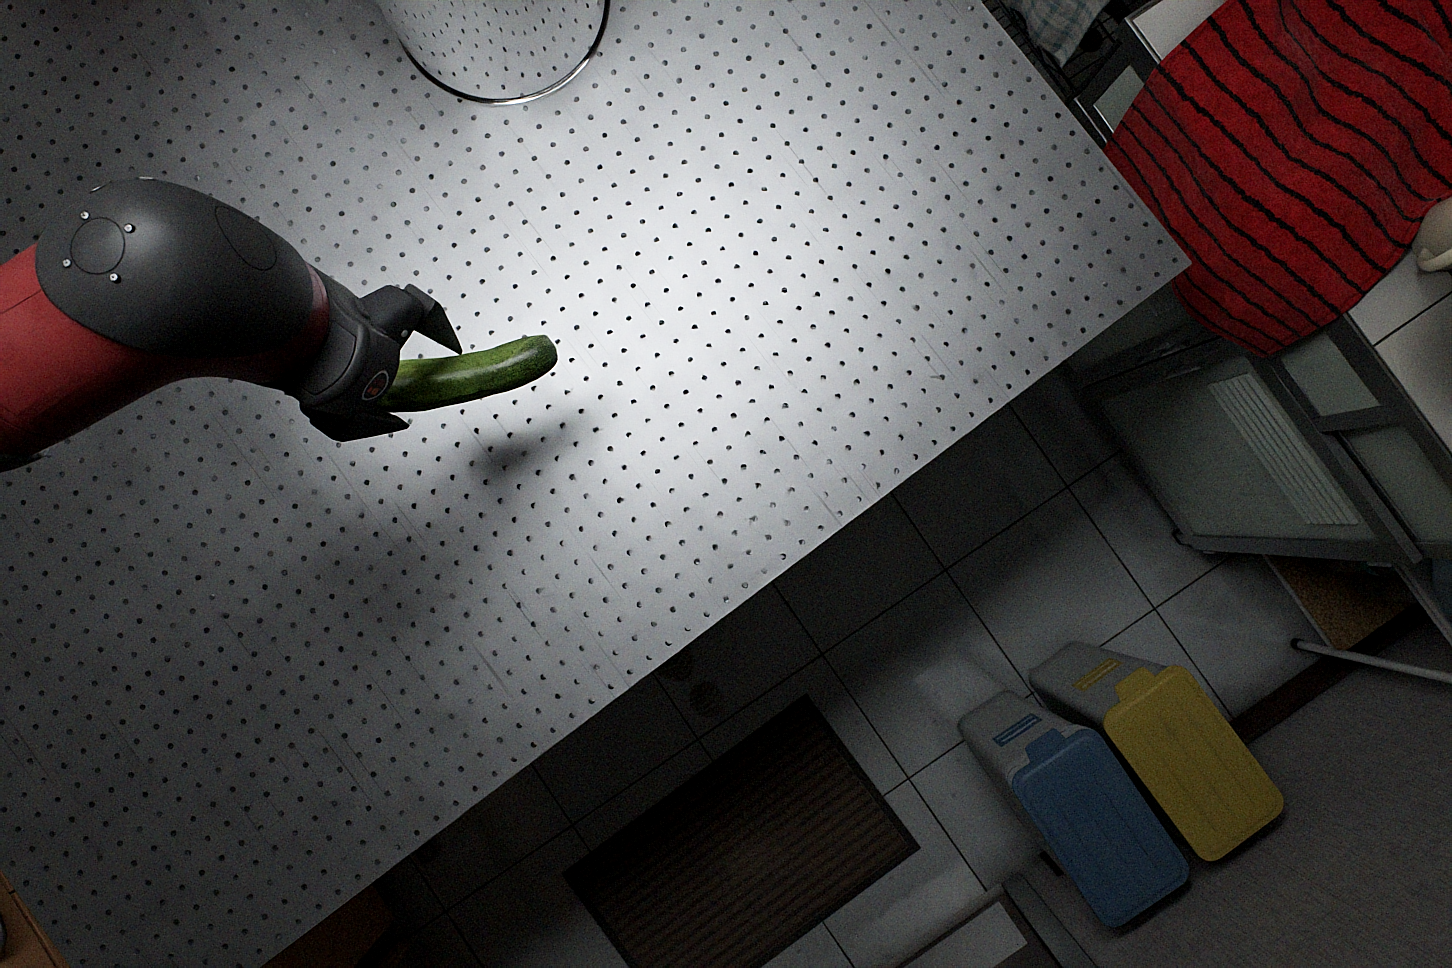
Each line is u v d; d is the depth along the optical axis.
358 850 0.925
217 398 0.949
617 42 0.977
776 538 0.941
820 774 1.763
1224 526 1.552
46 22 0.970
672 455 0.946
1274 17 0.971
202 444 0.946
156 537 0.941
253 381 0.526
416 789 0.928
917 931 1.754
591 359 0.951
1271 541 1.431
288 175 0.961
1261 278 1.030
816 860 1.755
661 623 0.937
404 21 0.827
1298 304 1.017
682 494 0.944
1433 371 0.984
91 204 0.417
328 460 0.946
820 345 0.952
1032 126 0.964
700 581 0.939
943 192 0.960
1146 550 1.792
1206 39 0.981
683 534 0.942
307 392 0.533
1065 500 1.797
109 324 0.420
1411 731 1.446
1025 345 0.952
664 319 0.953
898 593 1.787
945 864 1.760
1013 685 1.778
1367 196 0.970
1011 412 1.806
